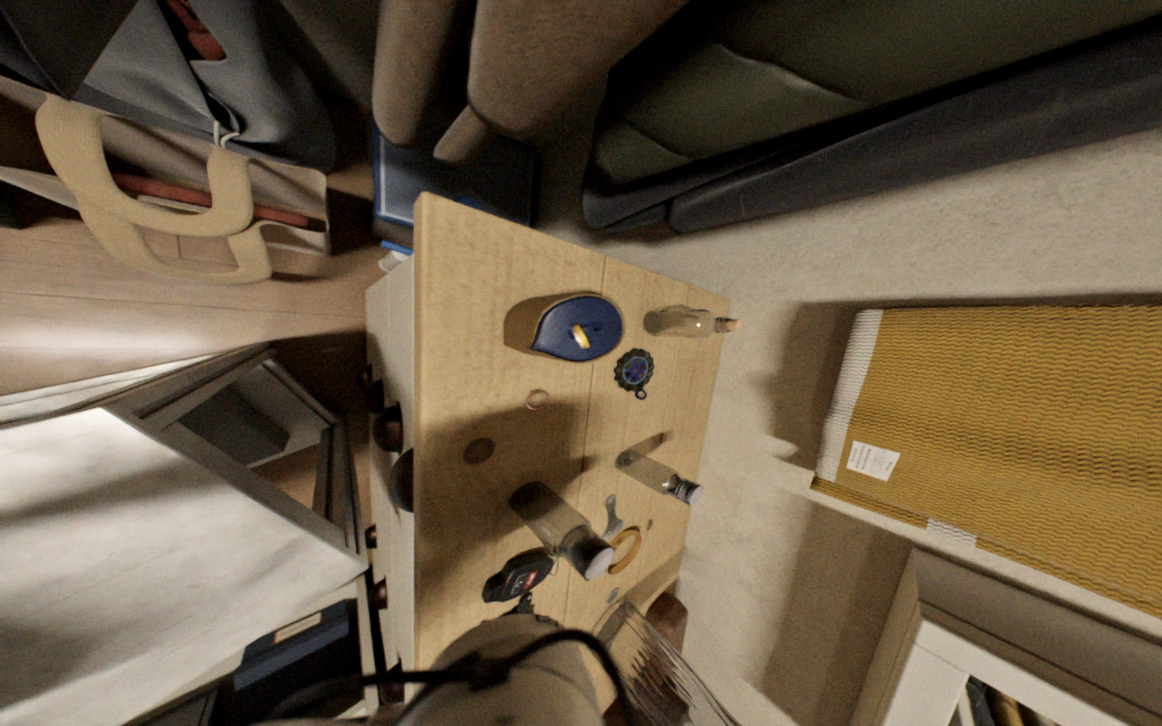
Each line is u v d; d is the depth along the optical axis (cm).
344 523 36.7
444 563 20.6
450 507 20.1
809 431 38.7
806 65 13.5
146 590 22.6
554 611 30.5
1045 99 13.3
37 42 14.7
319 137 55.7
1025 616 24.0
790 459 40.4
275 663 68.7
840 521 36.6
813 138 20.3
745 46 13.5
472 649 10.9
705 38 13.8
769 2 11.8
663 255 54.8
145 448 21.3
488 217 17.9
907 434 24.8
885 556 33.6
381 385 51.3
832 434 29.0
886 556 33.6
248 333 65.9
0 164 37.6
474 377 19.3
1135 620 23.1
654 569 46.2
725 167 24.2
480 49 13.3
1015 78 13.4
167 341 58.8
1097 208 23.6
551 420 24.8
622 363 29.5
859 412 27.6
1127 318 18.7
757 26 12.6
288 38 54.9
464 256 17.4
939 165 18.3
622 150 22.3
